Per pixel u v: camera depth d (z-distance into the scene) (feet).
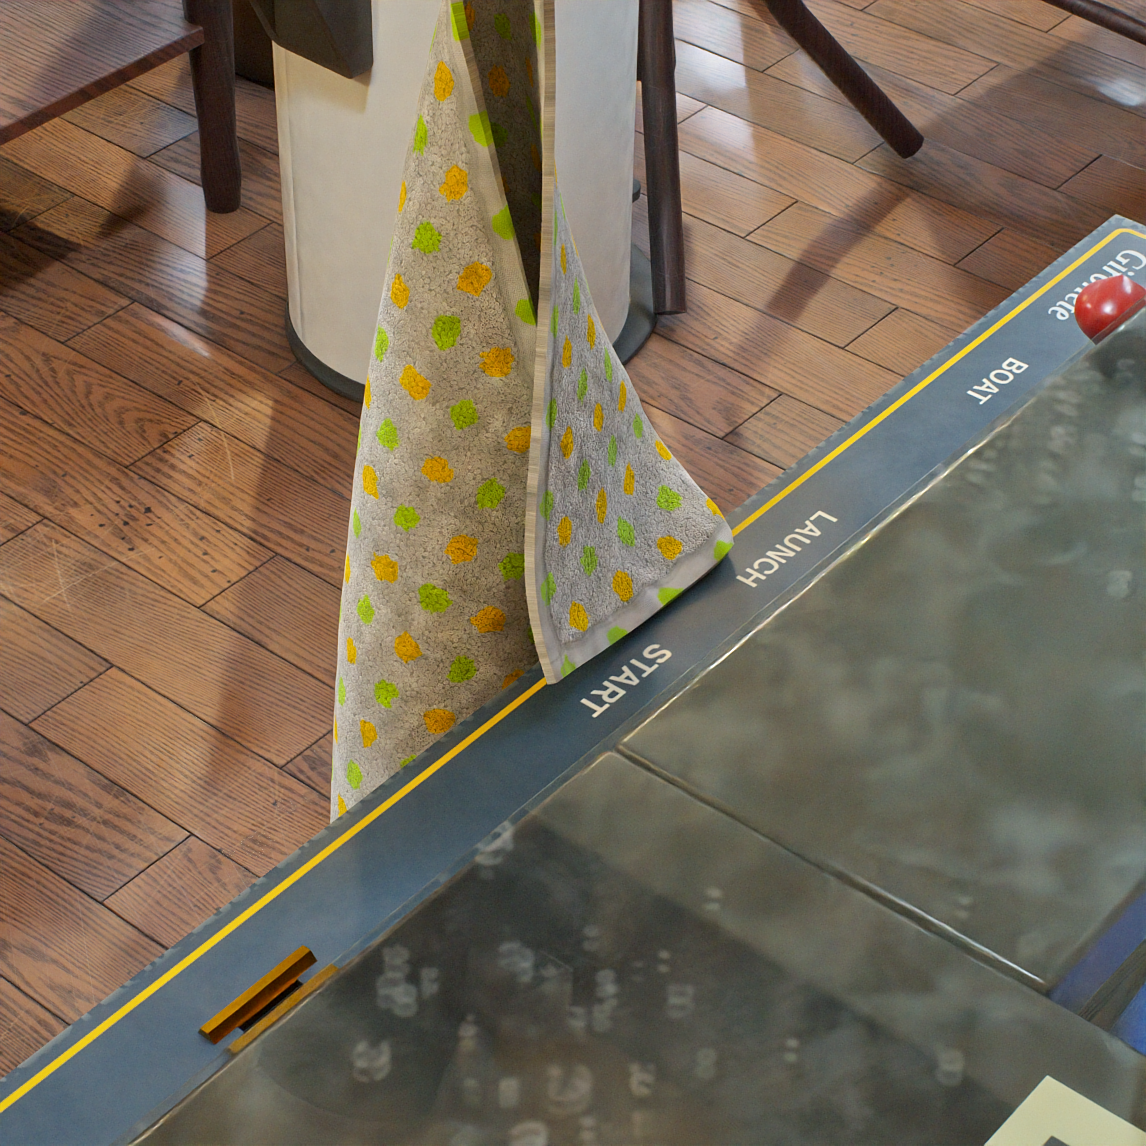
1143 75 7.835
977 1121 2.244
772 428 6.484
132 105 7.632
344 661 3.280
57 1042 2.659
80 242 7.080
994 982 2.362
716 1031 2.315
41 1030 5.008
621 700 3.055
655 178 6.757
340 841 2.877
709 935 2.401
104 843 5.384
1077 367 3.084
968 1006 2.341
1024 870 2.468
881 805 2.531
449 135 2.828
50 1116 2.588
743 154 7.465
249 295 6.898
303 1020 2.319
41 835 5.399
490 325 2.939
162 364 6.658
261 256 7.039
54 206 7.218
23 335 6.748
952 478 2.921
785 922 2.414
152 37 6.783
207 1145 2.215
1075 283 3.725
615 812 2.519
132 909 5.247
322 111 6.100
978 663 2.688
